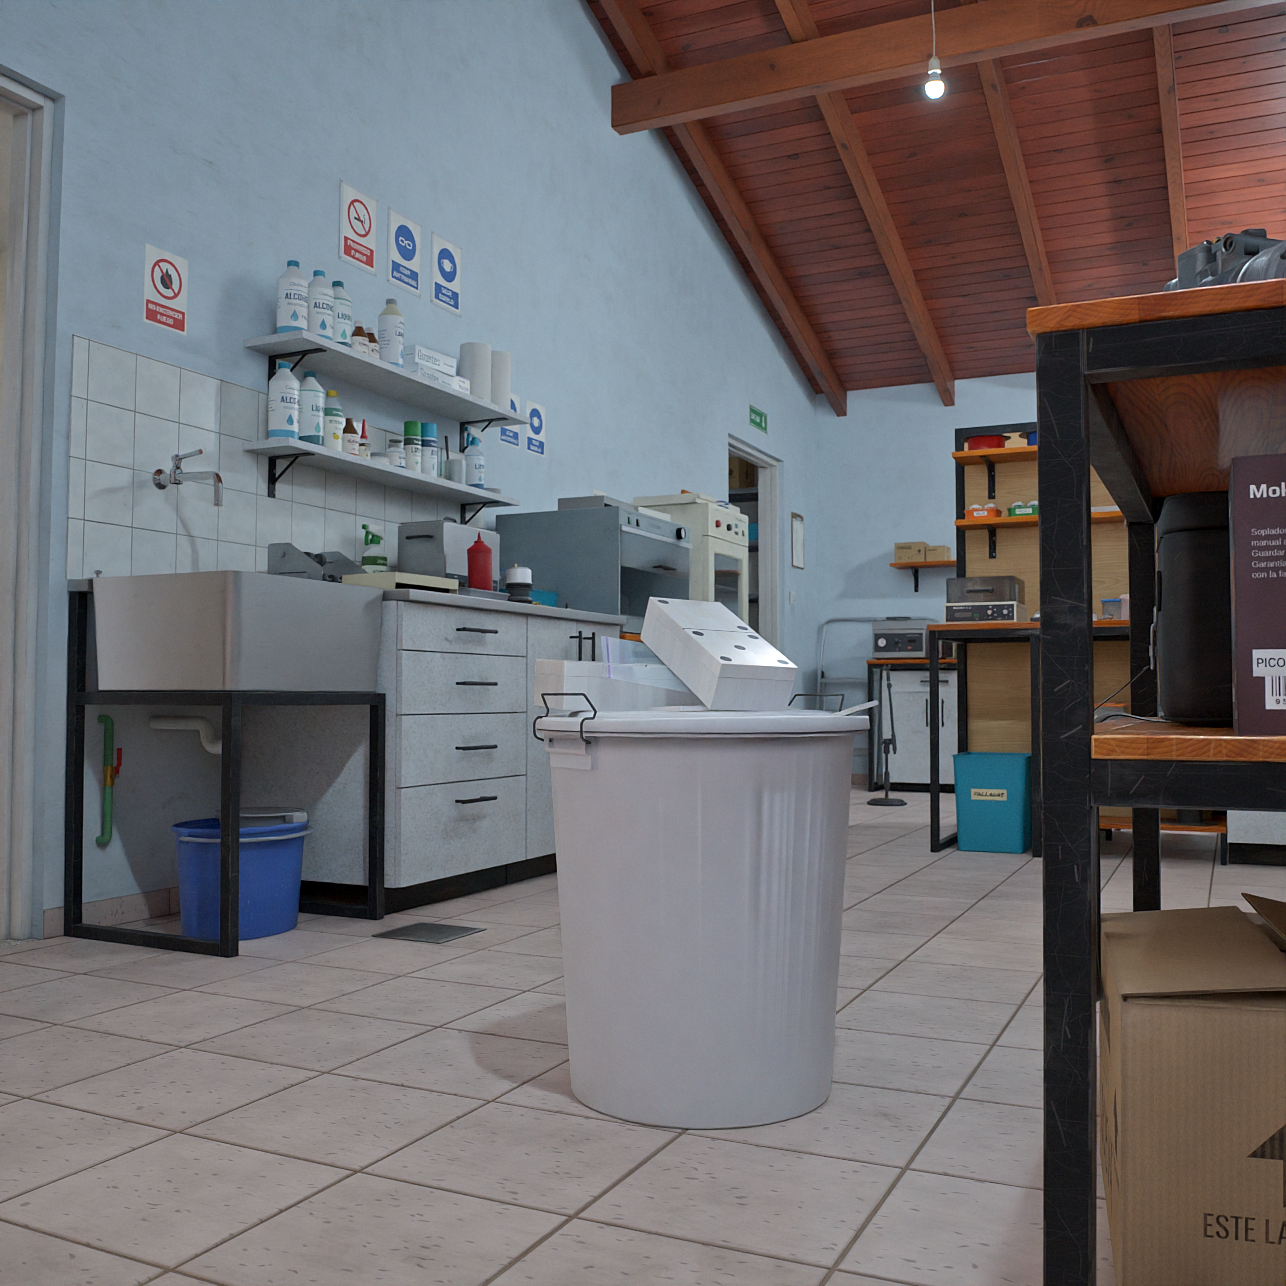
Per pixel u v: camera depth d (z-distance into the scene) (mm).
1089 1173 1029
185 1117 1693
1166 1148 1130
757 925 1661
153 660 2877
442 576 3943
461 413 4409
